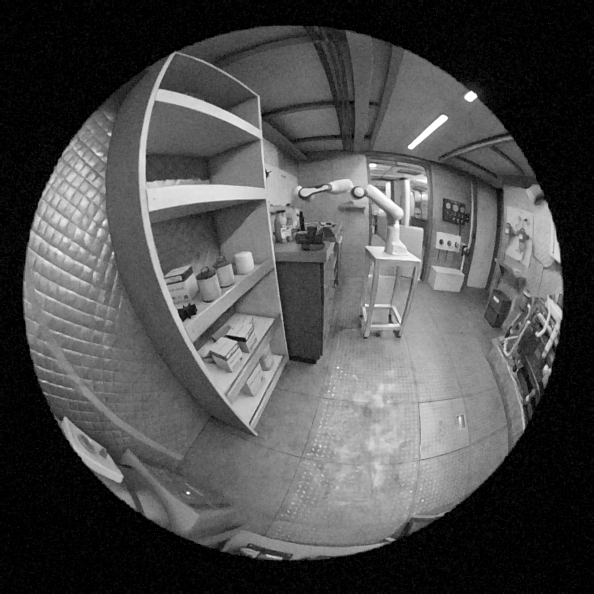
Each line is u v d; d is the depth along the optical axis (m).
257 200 0.747
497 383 0.528
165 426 0.529
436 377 0.927
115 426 0.255
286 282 1.013
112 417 0.263
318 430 0.808
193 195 0.365
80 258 0.231
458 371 0.879
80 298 0.243
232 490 0.425
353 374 1.162
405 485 0.318
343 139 1.313
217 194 0.452
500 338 0.774
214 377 0.693
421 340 1.320
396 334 1.464
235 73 0.288
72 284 0.206
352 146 1.678
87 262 0.264
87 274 0.270
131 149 0.164
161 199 0.276
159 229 0.567
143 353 0.515
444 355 1.082
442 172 1.440
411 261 1.083
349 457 0.611
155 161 0.422
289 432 0.811
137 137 0.146
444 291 2.037
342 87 0.475
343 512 0.277
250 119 0.544
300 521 0.251
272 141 1.309
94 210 0.242
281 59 0.219
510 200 0.534
